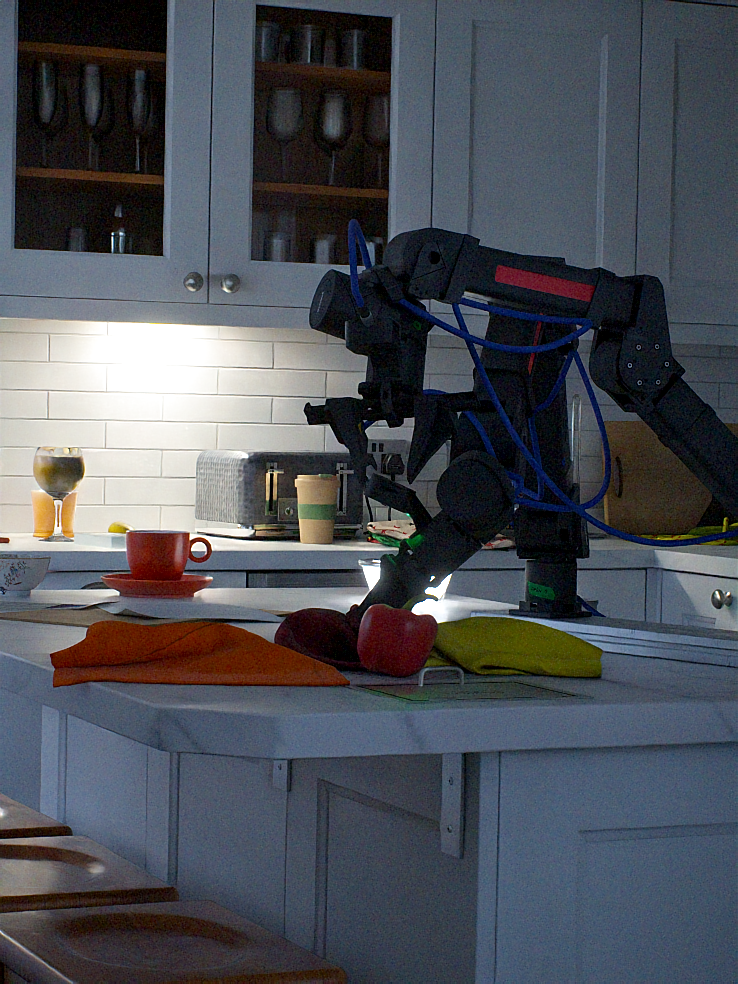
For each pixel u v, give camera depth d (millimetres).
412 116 5241
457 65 5280
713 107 5554
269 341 5490
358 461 2364
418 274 2416
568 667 2485
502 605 3471
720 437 2542
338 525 5266
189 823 3000
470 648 2576
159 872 3072
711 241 5564
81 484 5322
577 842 2308
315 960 2351
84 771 3385
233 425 5460
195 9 5034
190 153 5040
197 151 5046
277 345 5497
